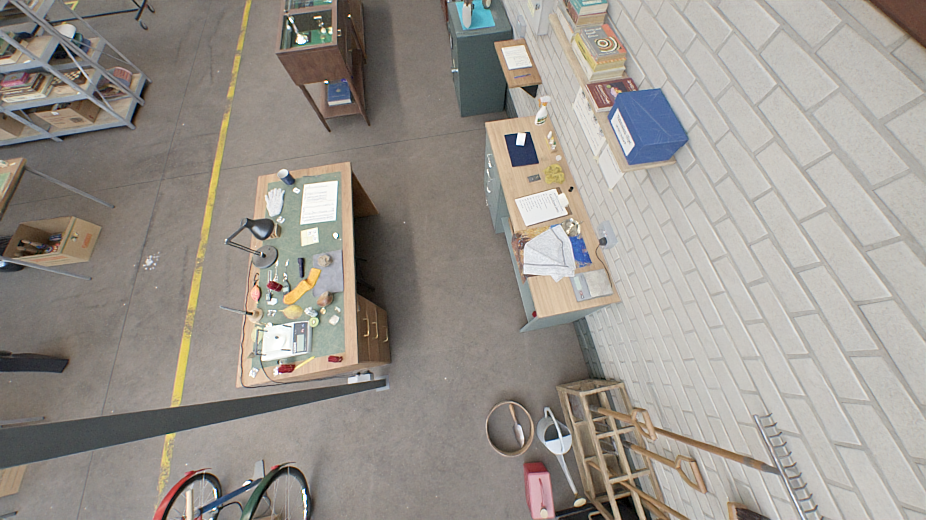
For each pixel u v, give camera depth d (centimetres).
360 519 198.8
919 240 54.0
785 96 71.1
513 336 244.5
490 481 206.6
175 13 423.4
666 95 107.3
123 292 261.5
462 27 258.9
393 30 401.1
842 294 67.1
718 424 110.8
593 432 167.8
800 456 82.5
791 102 70.2
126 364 238.0
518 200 189.6
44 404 226.6
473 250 274.5
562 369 234.4
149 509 201.0
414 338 244.6
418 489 205.1
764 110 76.3
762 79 75.3
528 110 262.3
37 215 293.4
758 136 79.1
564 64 180.3
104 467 210.5
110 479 207.7
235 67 375.6
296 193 210.3
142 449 214.9
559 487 204.9
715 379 108.6
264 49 388.8
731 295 95.9
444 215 289.1
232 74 370.6
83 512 200.2
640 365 157.3
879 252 59.7
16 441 44.0
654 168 120.6
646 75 115.6
